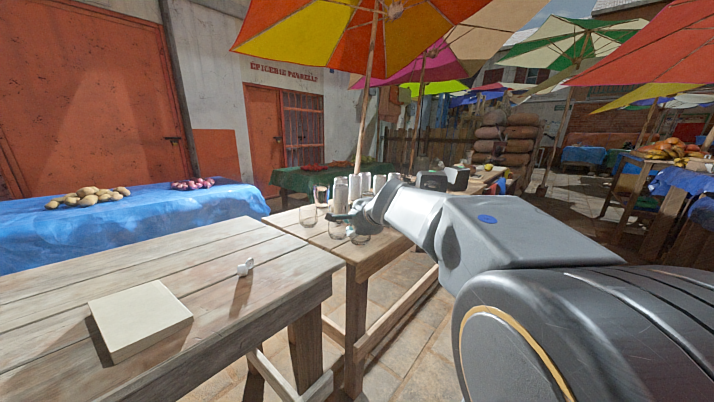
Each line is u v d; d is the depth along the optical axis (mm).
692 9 1924
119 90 2363
